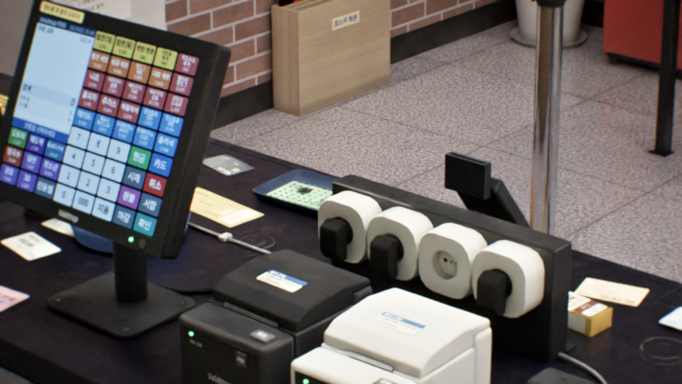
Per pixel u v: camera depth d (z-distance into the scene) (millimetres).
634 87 6019
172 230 2104
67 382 2152
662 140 5377
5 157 2287
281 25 5664
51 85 2249
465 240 2150
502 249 2117
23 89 2281
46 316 2285
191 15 5410
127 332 2226
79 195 2194
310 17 5649
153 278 2398
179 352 2189
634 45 6143
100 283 2366
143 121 2141
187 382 2079
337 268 2117
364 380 1900
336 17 5751
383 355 1928
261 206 2640
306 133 5585
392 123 5672
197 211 2620
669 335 2228
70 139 2216
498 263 2112
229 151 2862
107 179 2167
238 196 2678
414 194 2269
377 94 5947
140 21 4711
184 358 2069
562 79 6100
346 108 5811
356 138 5540
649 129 5617
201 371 2054
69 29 2241
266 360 1977
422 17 6337
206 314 2054
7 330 2246
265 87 5763
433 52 6396
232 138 5544
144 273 2305
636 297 2333
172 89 2118
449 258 2184
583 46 6470
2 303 2318
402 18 6246
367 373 1915
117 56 2182
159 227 2103
